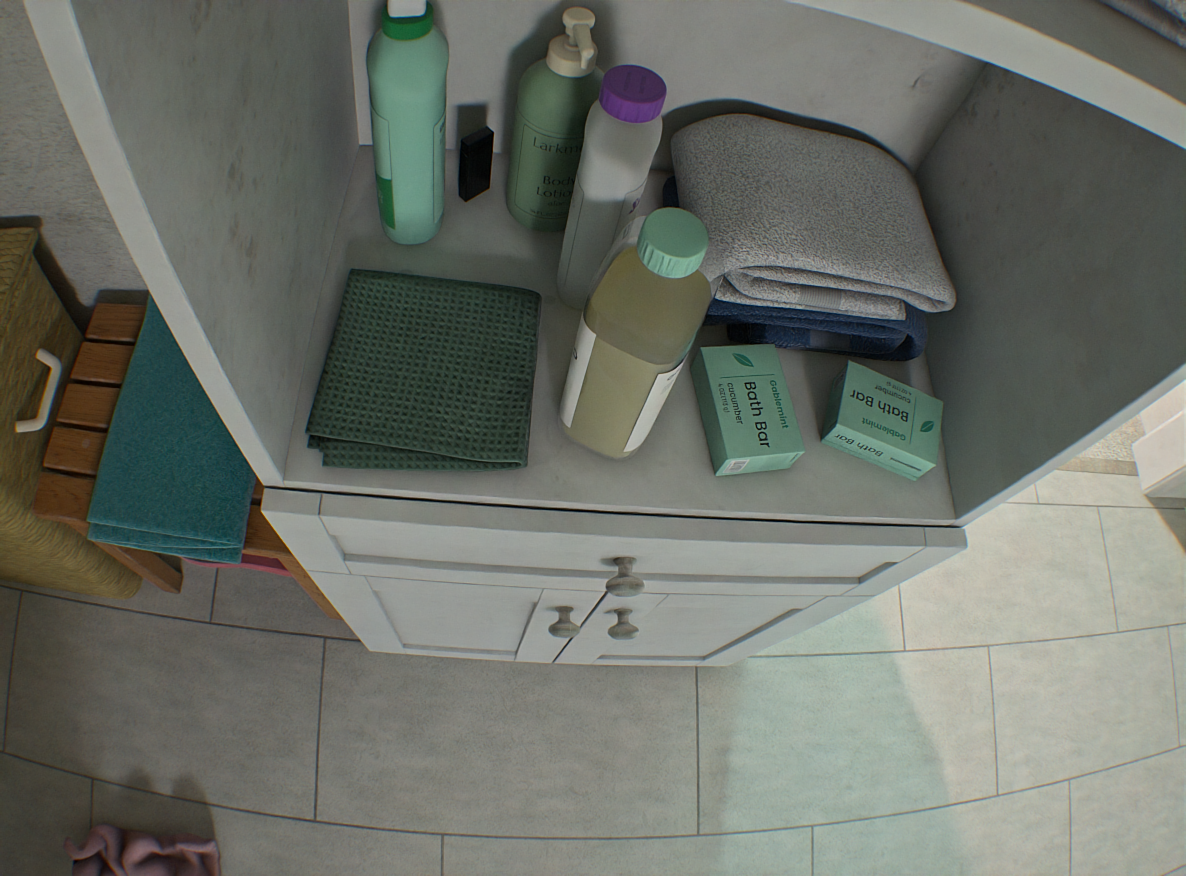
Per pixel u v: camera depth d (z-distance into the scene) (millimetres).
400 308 568
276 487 520
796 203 546
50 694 1008
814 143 591
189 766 1020
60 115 584
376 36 461
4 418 682
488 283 593
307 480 512
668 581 663
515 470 542
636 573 661
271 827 1008
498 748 1130
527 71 518
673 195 645
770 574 673
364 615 836
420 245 609
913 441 569
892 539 580
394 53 450
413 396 540
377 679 1143
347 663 1145
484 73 580
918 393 589
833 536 572
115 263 818
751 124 579
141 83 222
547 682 1188
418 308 570
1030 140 489
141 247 270
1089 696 1317
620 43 553
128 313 846
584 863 1071
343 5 490
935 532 589
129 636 1085
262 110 367
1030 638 1353
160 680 1068
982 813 1187
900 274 547
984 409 557
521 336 573
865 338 617
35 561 878
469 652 1064
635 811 1120
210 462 768
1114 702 1319
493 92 600
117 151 220
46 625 1054
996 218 541
